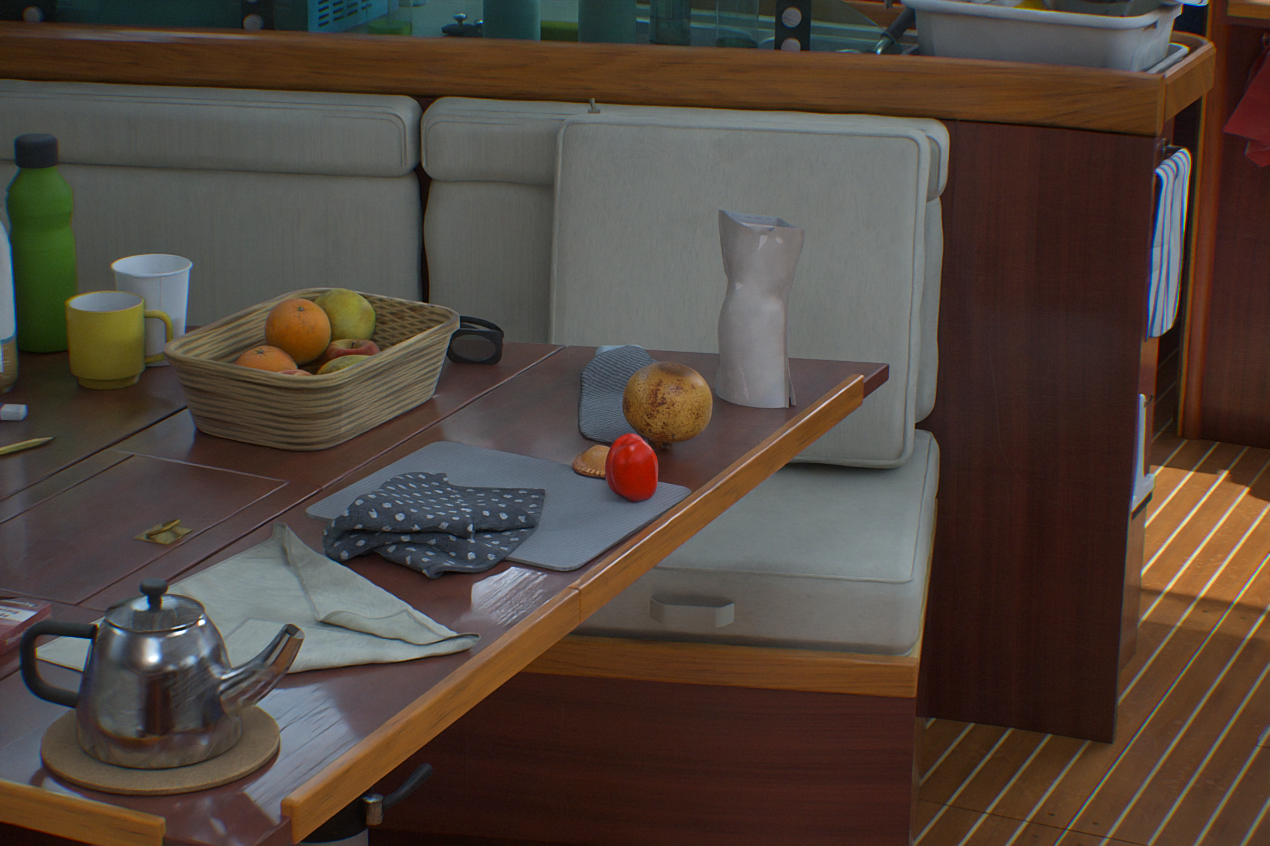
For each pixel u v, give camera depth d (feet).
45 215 10.833
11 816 7.427
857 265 12.336
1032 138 12.777
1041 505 13.267
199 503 9.483
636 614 11.647
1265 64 16.725
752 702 11.622
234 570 8.920
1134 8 13.535
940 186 12.620
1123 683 14.149
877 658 11.495
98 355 10.530
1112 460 13.082
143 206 13.153
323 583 8.814
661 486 9.663
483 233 12.986
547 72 13.011
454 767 11.891
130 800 7.425
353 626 8.459
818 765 11.669
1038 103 12.705
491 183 12.952
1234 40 16.865
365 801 10.686
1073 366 13.019
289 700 8.027
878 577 11.510
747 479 9.843
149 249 13.206
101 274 13.275
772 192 12.346
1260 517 16.365
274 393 9.864
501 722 11.799
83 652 8.303
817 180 12.320
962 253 13.020
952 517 13.410
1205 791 13.021
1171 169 13.113
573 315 12.529
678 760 11.745
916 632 11.583
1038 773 13.180
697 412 9.896
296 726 7.868
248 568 8.937
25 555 9.023
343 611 8.499
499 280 13.036
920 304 12.842
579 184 12.465
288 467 9.824
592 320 12.513
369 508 8.929
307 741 7.779
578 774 11.825
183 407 10.421
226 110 12.937
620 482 9.465
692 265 12.420
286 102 12.936
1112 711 13.436
